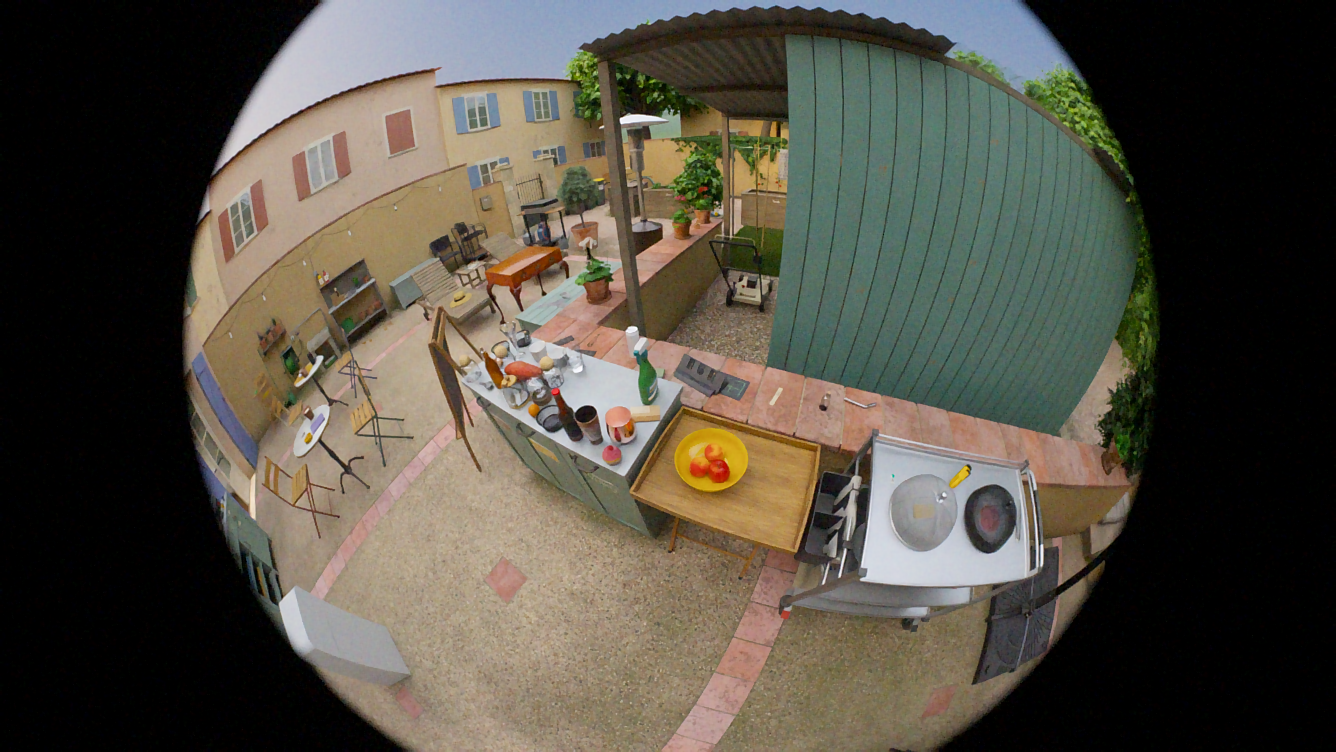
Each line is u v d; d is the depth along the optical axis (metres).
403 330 3.654
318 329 2.848
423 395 2.456
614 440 0.963
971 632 0.448
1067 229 0.412
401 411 2.260
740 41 0.974
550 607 1.100
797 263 1.358
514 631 0.939
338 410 2.188
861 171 0.968
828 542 0.825
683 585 1.235
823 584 0.678
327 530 0.982
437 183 4.605
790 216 1.242
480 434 2.088
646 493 0.954
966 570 0.403
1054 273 0.571
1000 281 0.822
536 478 1.793
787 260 1.374
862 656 0.695
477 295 3.499
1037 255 0.617
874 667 0.607
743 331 2.998
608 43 0.988
